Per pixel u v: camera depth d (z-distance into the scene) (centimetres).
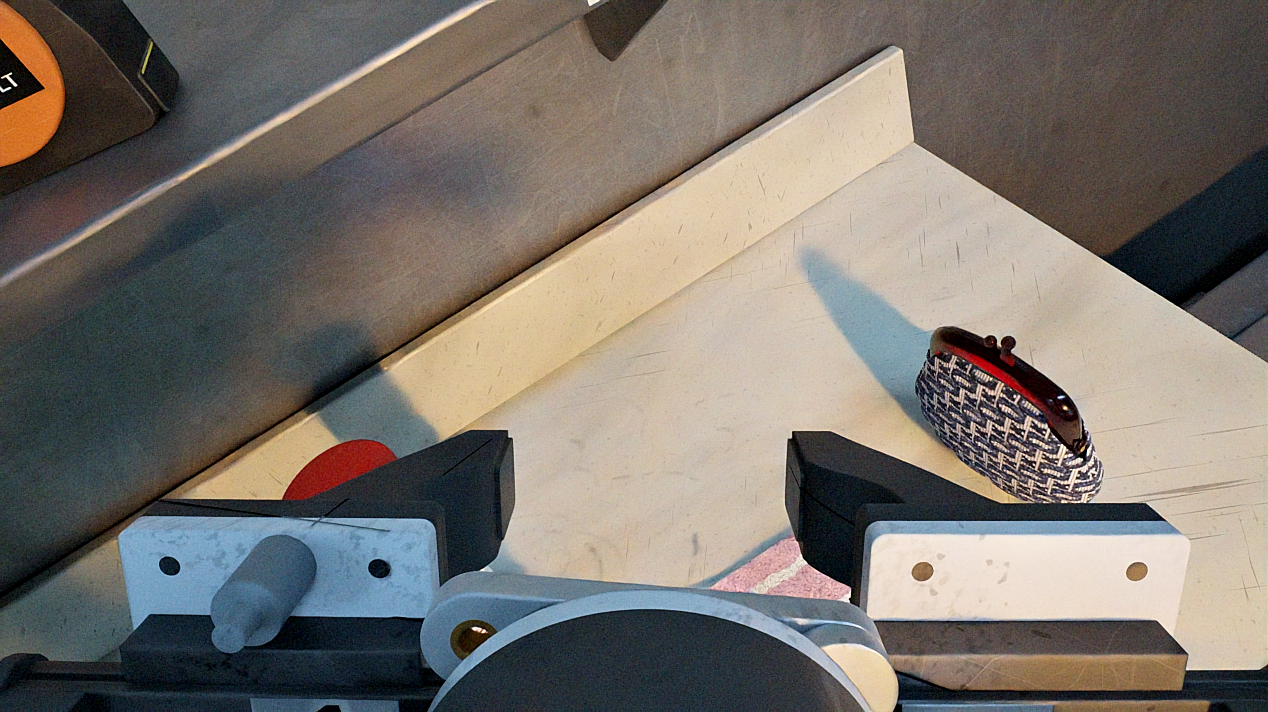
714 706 8.3
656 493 62.5
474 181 62.3
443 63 24.6
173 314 57.9
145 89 24.7
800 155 72.0
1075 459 48.0
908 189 73.7
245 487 65.7
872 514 12.9
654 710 8.1
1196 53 90.9
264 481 66.2
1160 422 54.4
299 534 12.5
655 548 59.8
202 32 28.9
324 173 57.2
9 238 23.7
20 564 62.9
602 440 67.0
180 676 12.2
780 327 68.6
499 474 18.2
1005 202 69.5
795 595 54.3
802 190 74.2
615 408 68.6
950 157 82.9
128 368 58.5
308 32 26.1
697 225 71.2
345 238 60.4
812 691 9.2
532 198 65.2
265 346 62.1
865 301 67.6
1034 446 48.7
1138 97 90.6
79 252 23.0
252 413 64.6
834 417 62.0
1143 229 104.8
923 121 78.7
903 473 17.2
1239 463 51.3
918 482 16.7
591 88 62.4
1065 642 12.1
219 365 61.4
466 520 17.7
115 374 58.3
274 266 59.2
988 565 12.4
